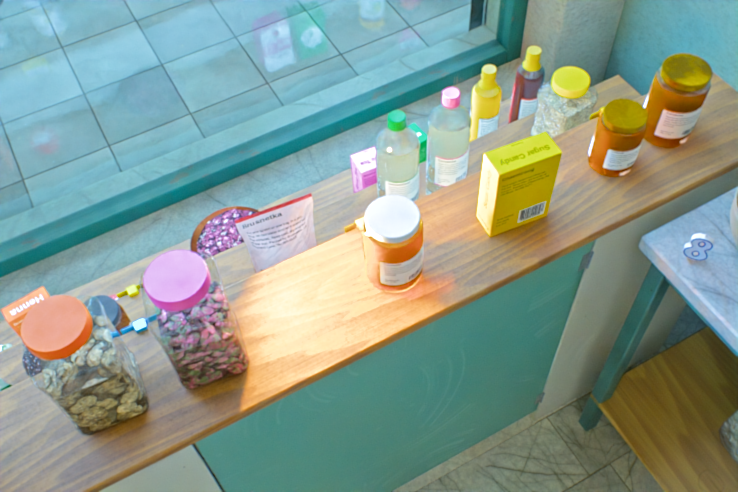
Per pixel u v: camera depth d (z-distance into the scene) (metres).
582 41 1.984
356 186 1.773
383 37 2.897
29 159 2.616
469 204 1.329
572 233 1.284
